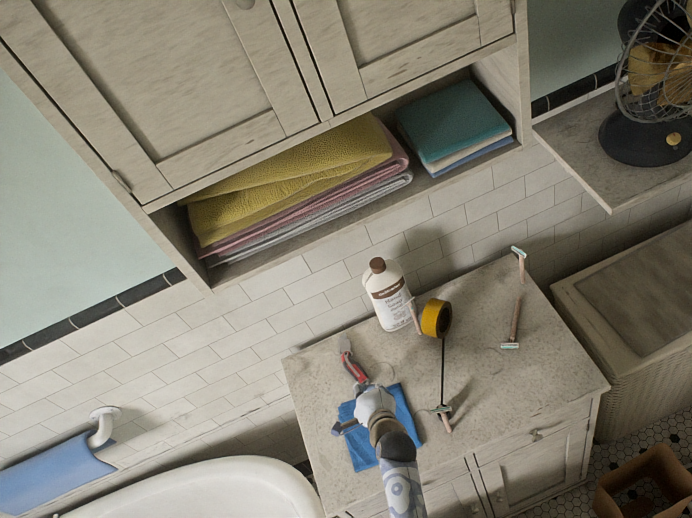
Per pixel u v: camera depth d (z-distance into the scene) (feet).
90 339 3.950
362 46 2.365
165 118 2.310
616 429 5.652
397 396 4.181
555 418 4.026
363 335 4.608
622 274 4.885
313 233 3.111
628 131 3.366
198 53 2.164
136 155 2.361
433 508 4.717
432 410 3.586
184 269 2.908
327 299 4.495
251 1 1.995
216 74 2.247
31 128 2.761
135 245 3.487
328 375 4.477
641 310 4.625
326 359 4.572
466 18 2.414
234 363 4.707
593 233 5.062
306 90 2.571
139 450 5.202
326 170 2.948
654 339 4.453
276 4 2.100
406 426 4.022
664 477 5.366
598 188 3.366
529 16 3.225
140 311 3.913
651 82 2.825
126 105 2.218
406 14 2.326
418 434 3.980
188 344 4.336
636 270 4.869
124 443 5.037
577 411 4.074
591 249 5.245
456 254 4.622
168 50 2.119
